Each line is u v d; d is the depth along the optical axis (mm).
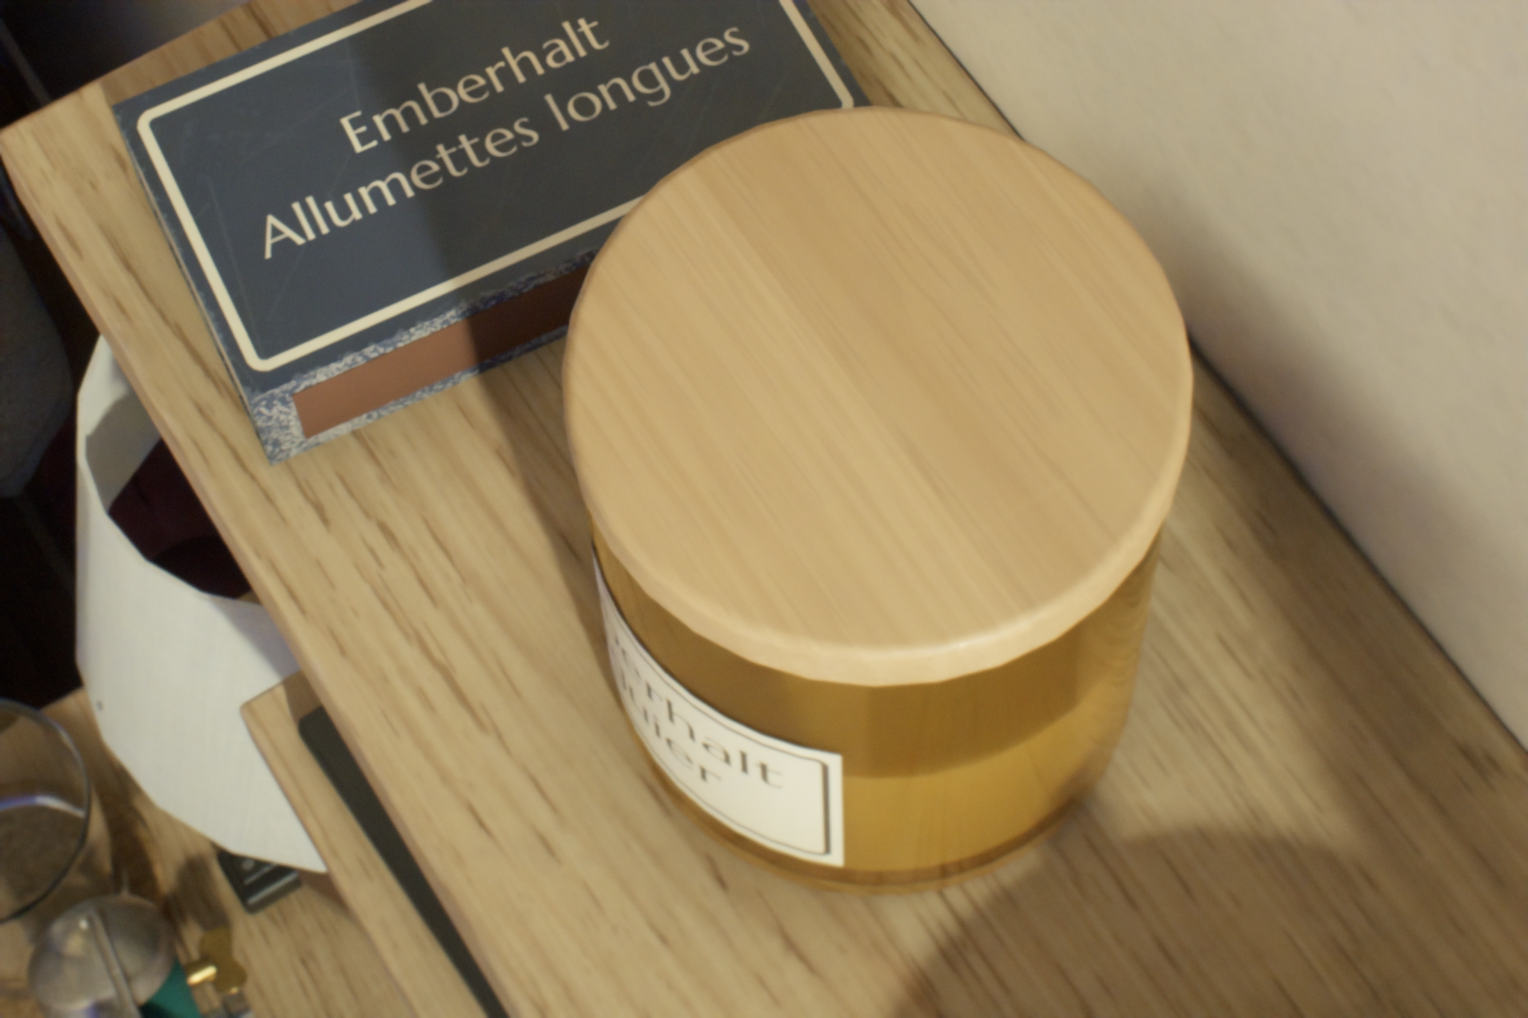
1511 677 492
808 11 552
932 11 576
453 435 541
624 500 424
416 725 514
